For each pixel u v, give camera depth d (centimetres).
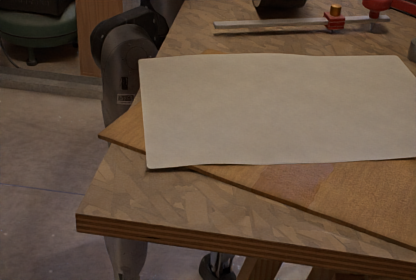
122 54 101.3
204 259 153.6
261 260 103.0
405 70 71.0
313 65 70.3
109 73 102.3
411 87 67.3
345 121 60.3
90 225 48.5
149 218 48.0
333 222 48.8
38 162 190.9
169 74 66.5
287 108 61.5
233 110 60.6
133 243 125.3
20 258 157.7
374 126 59.8
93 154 195.8
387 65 71.8
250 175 52.5
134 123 58.2
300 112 61.1
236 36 76.4
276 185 51.5
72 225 168.5
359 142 57.4
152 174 52.6
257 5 82.0
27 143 198.8
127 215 48.2
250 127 58.4
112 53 101.0
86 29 227.2
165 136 56.6
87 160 193.0
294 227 48.1
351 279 56.1
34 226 167.5
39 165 189.6
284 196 50.4
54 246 161.7
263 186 51.3
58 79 232.7
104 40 102.8
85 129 207.1
